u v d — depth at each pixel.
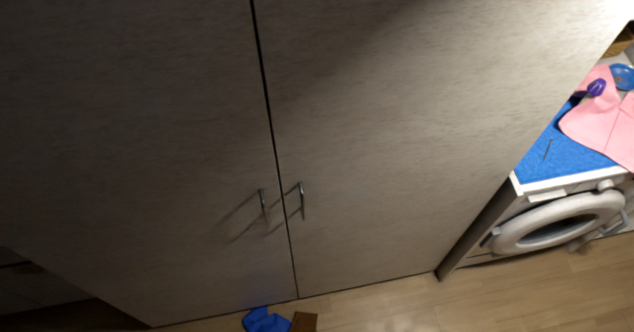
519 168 1.316
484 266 2.042
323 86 0.711
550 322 1.928
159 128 0.715
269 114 0.785
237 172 0.885
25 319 1.876
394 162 0.990
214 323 1.892
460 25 0.655
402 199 1.184
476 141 0.986
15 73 0.558
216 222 1.066
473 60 0.733
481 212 1.460
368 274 1.787
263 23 0.575
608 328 1.921
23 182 0.763
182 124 0.719
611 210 1.531
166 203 0.934
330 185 1.022
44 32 0.516
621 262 2.065
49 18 0.502
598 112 1.390
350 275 1.742
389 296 1.967
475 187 1.221
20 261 1.418
